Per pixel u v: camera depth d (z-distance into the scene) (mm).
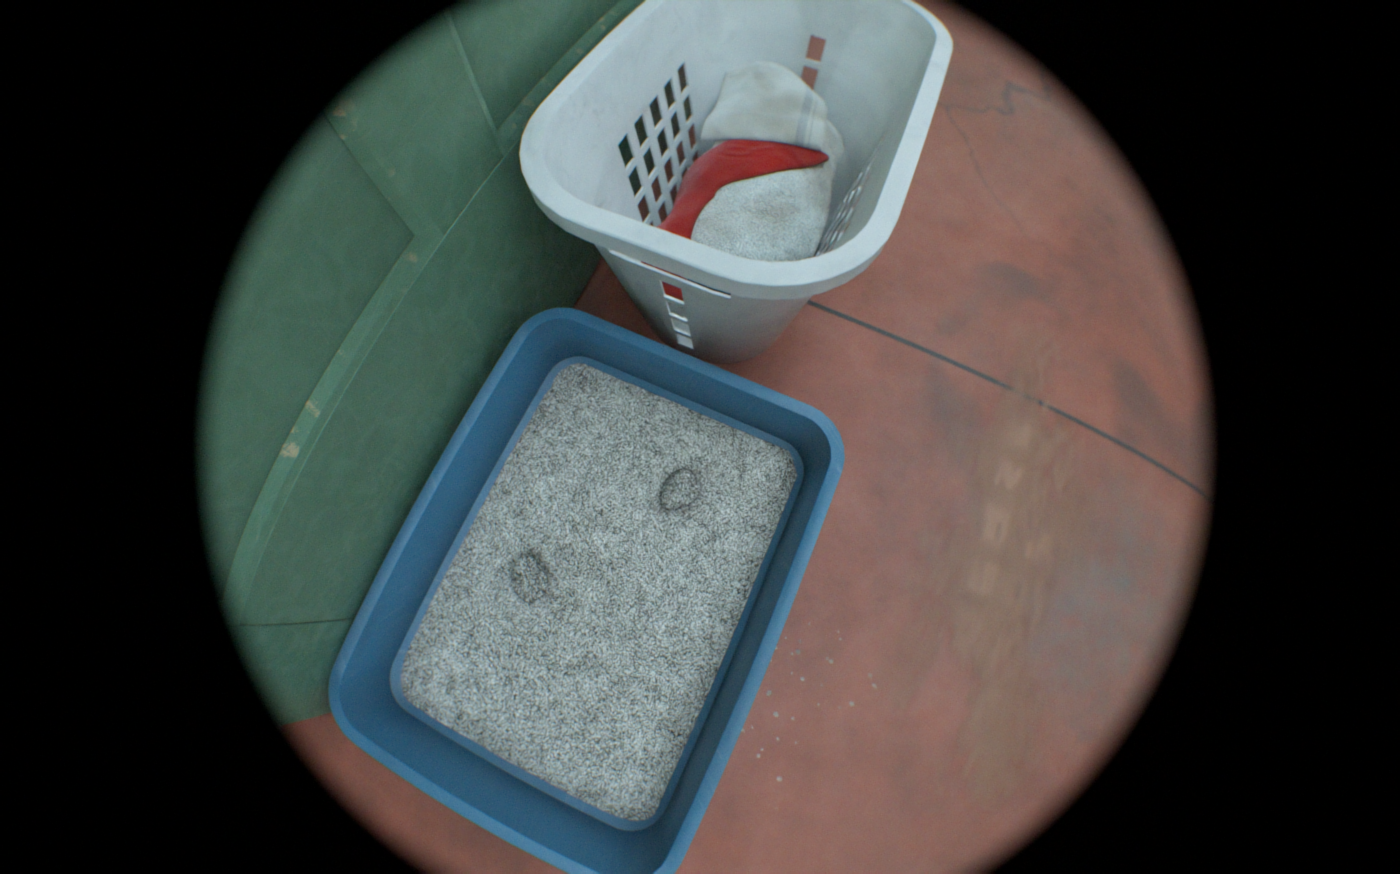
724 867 407
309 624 313
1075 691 455
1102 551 499
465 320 380
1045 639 472
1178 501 517
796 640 471
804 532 393
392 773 421
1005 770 433
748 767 436
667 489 449
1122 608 480
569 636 426
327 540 311
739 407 458
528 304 465
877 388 550
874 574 490
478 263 367
